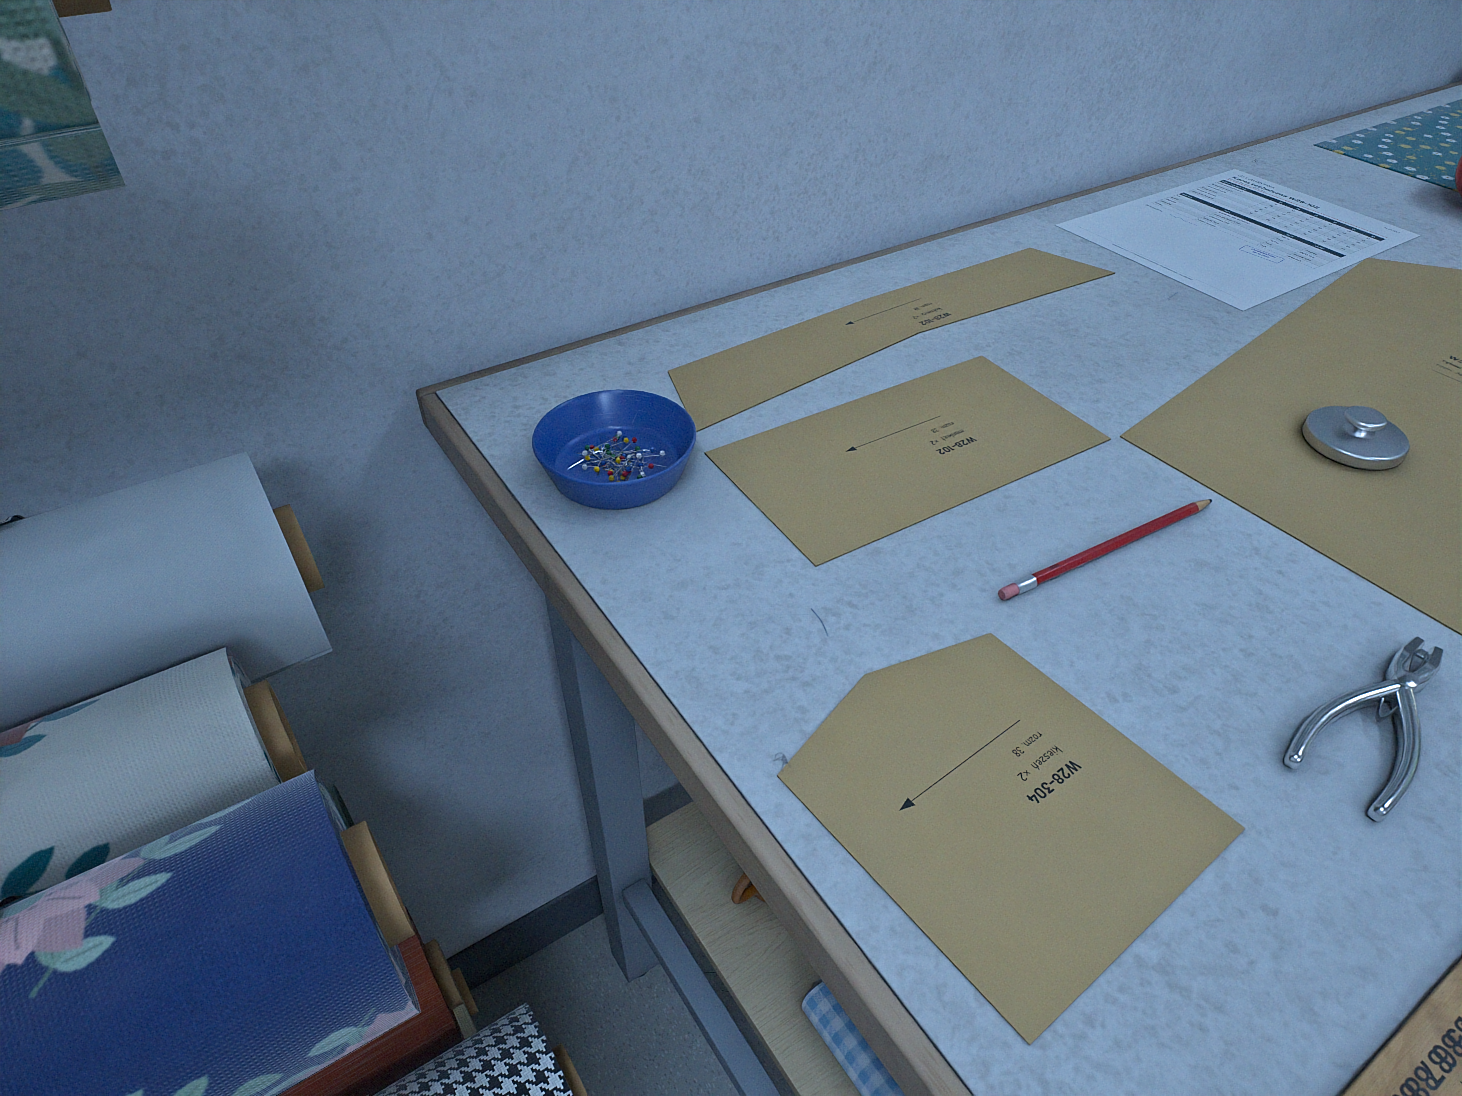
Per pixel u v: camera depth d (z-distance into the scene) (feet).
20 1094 0.861
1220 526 1.866
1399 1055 1.101
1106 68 2.983
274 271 1.929
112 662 1.326
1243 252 2.840
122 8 1.550
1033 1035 1.134
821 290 2.624
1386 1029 1.143
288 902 0.978
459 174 2.029
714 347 2.381
